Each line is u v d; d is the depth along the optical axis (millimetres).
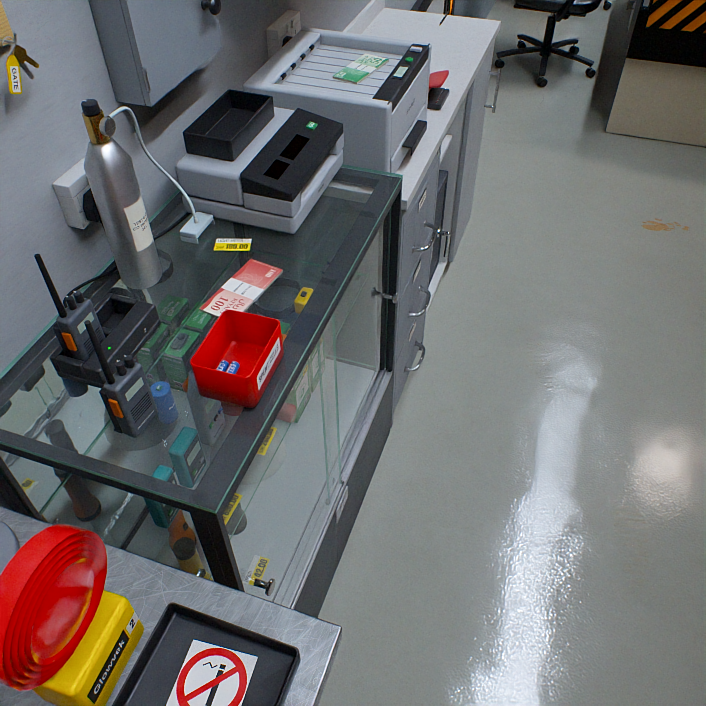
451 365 2442
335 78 1624
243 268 1254
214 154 1304
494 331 2563
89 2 1104
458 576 1880
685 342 2509
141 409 974
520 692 1668
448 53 2184
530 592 1846
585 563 1903
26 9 990
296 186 1267
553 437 2211
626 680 1684
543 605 1820
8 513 1018
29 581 669
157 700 829
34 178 1083
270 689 836
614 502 2039
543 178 3311
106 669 803
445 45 2230
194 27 1278
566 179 3302
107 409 963
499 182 3291
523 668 1707
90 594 771
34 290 1142
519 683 1682
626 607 1813
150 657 864
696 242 2935
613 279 2768
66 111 1116
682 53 3190
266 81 1556
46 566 688
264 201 1284
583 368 2424
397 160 1633
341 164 1489
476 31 2310
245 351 1107
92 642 783
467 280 2775
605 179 3298
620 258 2864
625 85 3422
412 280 1973
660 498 2046
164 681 844
